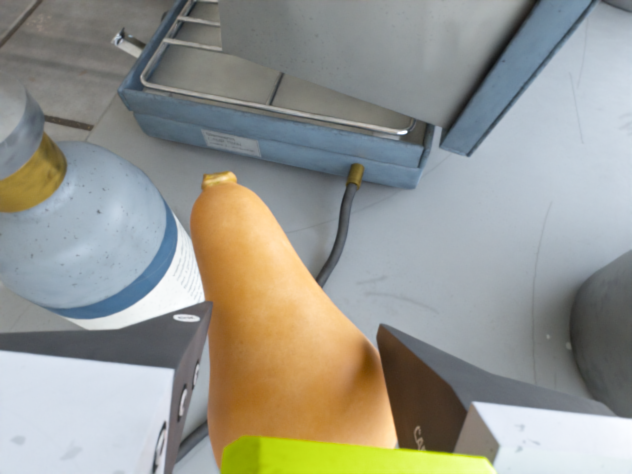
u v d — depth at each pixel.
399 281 0.375
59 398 0.063
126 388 0.068
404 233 0.397
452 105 0.308
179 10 0.452
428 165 0.432
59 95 1.541
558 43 0.238
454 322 0.356
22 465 0.052
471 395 0.088
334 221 0.406
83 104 1.516
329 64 0.310
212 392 0.137
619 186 0.412
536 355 0.341
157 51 0.407
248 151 0.417
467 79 0.285
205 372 0.345
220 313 0.137
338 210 0.412
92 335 0.086
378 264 0.383
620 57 0.492
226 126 0.392
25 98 0.166
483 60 0.269
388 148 0.356
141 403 0.065
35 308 0.377
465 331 0.352
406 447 0.107
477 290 0.368
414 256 0.386
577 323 0.336
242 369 0.126
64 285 0.210
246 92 0.413
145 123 0.425
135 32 1.689
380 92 0.318
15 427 0.057
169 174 0.440
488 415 0.078
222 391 0.130
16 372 0.066
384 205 0.412
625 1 0.520
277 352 0.125
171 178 0.437
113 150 0.458
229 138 0.406
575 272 0.373
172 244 0.260
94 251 0.207
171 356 0.082
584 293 0.344
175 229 0.268
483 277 0.374
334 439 0.117
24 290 0.214
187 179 0.436
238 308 0.133
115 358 0.078
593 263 0.376
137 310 0.258
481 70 0.275
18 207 0.187
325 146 0.377
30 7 1.800
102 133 0.470
